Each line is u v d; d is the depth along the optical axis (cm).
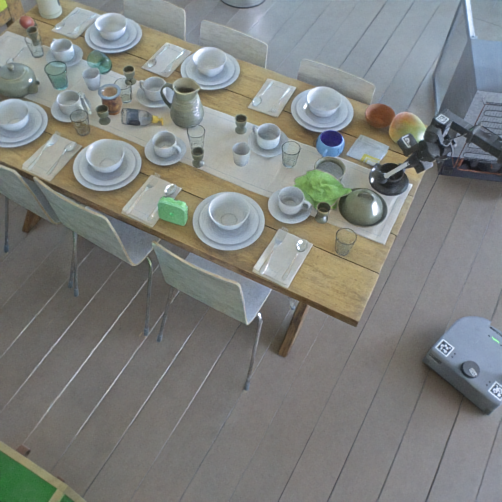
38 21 266.1
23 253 285.6
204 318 267.7
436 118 180.3
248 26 387.6
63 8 271.8
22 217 297.6
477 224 300.0
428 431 240.7
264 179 216.2
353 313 186.1
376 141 227.7
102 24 257.2
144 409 243.8
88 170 214.7
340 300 188.6
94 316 267.3
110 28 259.5
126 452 234.0
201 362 255.8
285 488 227.5
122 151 212.2
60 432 237.9
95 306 270.1
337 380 252.8
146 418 241.7
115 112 232.3
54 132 227.7
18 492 122.1
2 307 269.0
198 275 190.9
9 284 275.8
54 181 214.1
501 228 298.8
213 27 256.5
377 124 226.0
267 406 245.4
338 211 208.5
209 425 240.6
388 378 253.1
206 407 244.7
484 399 236.0
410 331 265.8
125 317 267.2
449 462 233.9
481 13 399.8
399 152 225.0
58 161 217.6
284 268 194.4
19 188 219.6
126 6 274.4
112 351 257.9
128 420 241.1
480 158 301.9
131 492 225.7
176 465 231.6
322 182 207.9
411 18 395.4
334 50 375.3
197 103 223.5
